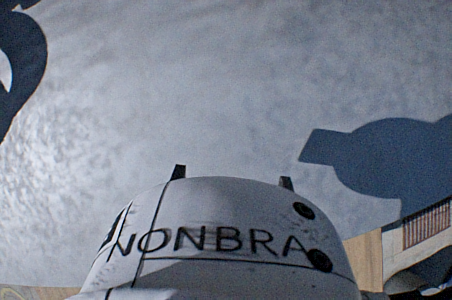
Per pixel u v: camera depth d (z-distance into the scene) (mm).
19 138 176
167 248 54
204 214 63
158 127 169
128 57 165
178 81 165
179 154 170
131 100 168
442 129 158
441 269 1047
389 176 164
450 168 161
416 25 151
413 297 63
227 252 53
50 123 172
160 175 172
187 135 168
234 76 163
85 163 174
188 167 170
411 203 165
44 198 179
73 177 176
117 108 169
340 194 167
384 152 163
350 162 165
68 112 171
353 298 50
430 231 1027
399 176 164
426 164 162
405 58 155
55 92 170
